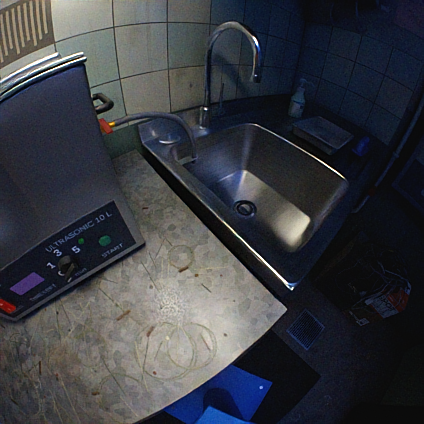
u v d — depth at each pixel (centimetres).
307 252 32.2
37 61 7.6
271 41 55.0
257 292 29.1
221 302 27.8
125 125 47.3
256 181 78.3
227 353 22.5
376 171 70.2
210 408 18.9
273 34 52.6
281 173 68.6
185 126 41.7
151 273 30.2
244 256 34.9
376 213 78.7
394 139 55.5
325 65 62.8
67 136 13.2
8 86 6.2
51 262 19.0
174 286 29.1
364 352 76.6
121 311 25.2
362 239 84.6
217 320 25.9
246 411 60.2
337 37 48.9
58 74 9.0
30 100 8.5
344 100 66.2
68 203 17.3
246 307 27.4
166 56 40.0
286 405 61.7
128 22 26.7
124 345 21.7
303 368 76.2
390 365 64.6
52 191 15.0
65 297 24.7
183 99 54.0
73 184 16.5
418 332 64.0
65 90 10.4
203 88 50.6
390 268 69.2
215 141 62.7
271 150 67.3
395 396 40.4
